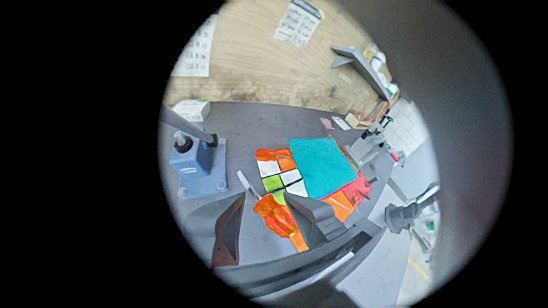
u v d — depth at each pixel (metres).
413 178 1.559
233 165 0.161
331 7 0.177
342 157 0.430
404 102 1.552
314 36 0.277
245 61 0.199
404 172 1.687
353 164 0.443
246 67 0.219
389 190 0.623
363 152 0.452
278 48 0.244
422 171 1.437
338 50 0.346
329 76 0.513
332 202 0.254
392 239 0.314
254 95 0.330
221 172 0.123
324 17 0.212
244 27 0.102
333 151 0.426
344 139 0.575
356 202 0.276
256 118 0.307
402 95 1.325
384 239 0.304
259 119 0.314
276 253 0.094
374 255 0.227
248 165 0.190
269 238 0.110
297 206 0.075
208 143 0.099
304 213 0.065
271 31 0.172
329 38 0.315
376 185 0.421
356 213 0.262
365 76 0.598
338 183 0.313
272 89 0.373
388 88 0.886
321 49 0.349
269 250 0.092
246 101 0.320
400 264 0.197
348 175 0.367
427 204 0.299
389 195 0.580
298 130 0.406
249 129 0.258
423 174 1.421
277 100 0.436
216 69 0.134
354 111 1.011
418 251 0.845
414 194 1.527
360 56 0.323
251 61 0.216
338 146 0.484
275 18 0.137
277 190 0.190
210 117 0.165
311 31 0.250
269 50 0.229
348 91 0.715
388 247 0.271
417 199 0.379
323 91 0.582
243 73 0.227
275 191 0.185
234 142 0.196
